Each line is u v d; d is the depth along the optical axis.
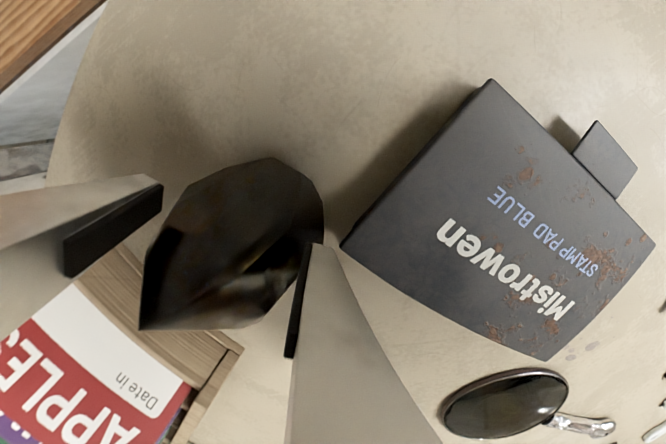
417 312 0.103
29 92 0.169
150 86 0.085
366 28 0.100
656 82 0.119
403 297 0.102
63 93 0.227
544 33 0.110
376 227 0.084
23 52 0.137
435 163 0.087
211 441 0.079
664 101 0.119
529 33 0.109
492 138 0.090
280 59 0.095
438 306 0.087
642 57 0.117
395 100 0.102
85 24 0.176
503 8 0.107
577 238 0.095
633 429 0.130
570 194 0.094
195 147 0.089
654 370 0.128
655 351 0.126
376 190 0.101
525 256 0.092
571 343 0.114
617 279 0.098
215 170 0.091
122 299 0.060
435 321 0.104
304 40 0.097
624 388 0.123
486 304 0.090
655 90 0.118
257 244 0.051
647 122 0.118
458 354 0.105
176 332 0.069
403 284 0.086
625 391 0.124
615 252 0.098
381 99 0.101
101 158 0.078
